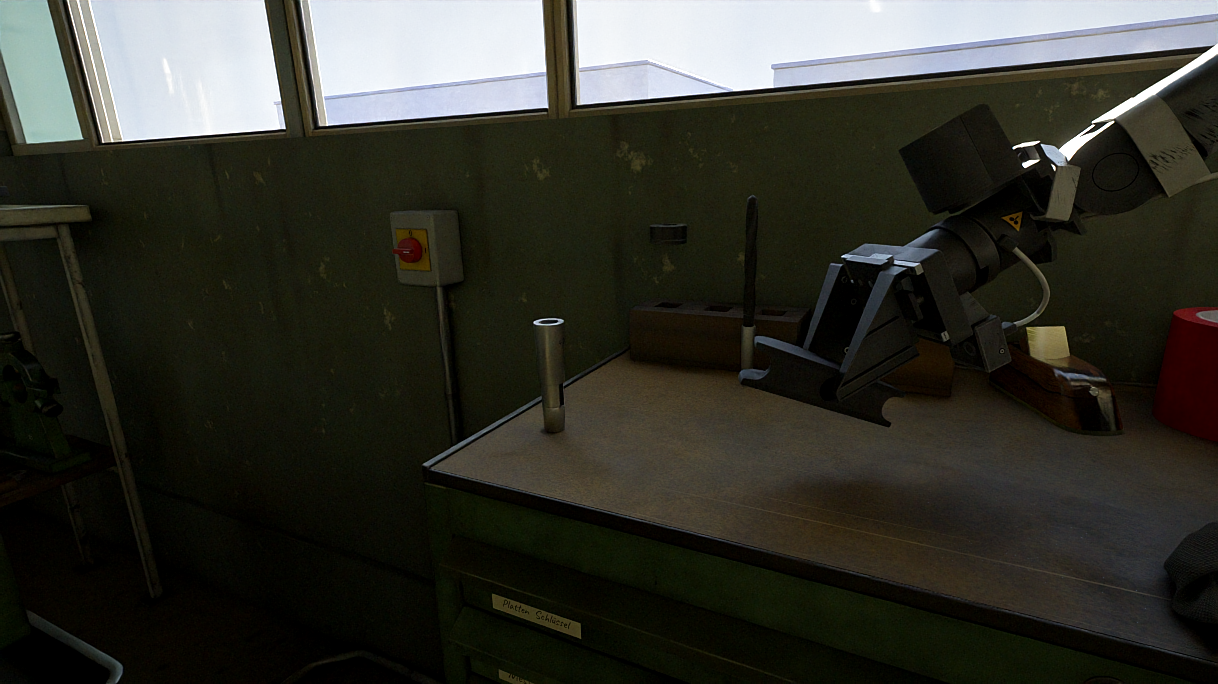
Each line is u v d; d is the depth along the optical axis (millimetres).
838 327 527
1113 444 558
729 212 896
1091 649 340
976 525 439
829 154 818
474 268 1134
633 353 845
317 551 1592
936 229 494
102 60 1738
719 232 910
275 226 1353
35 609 1818
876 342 471
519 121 1015
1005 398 671
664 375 779
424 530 1382
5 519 2315
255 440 1594
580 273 1035
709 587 441
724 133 872
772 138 845
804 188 842
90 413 1967
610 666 502
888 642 390
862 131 794
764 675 413
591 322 1049
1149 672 329
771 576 416
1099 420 579
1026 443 564
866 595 389
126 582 1923
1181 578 355
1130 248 703
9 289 1764
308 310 1374
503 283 1113
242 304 1476
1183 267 687
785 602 416
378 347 1302
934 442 570
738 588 430
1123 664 333
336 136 1206
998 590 372
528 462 553
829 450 560
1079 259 726
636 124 927
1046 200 504
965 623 365
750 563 423
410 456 1342
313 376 1424
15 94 1879
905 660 388
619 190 966
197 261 1513
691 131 892
